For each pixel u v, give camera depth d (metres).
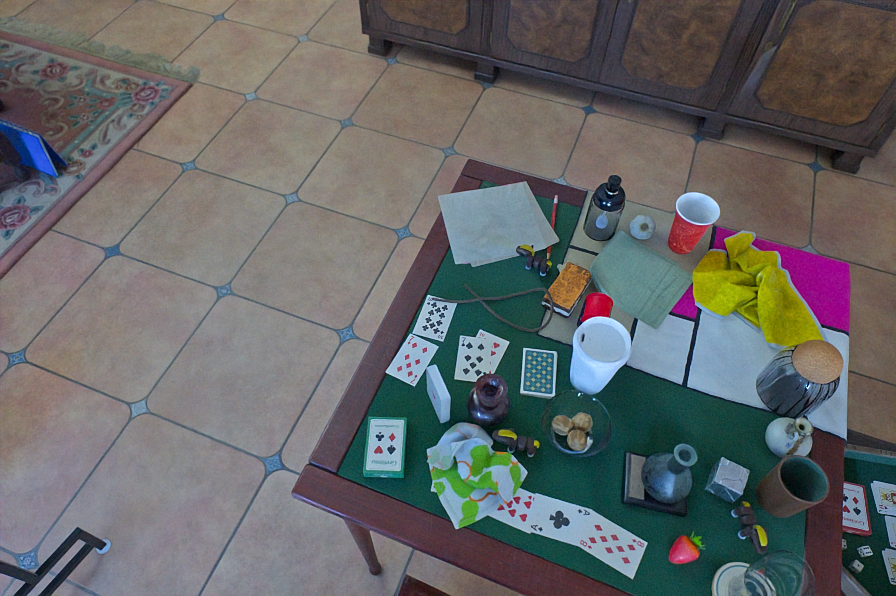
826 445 1.011
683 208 1.201
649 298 1.167
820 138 2.327
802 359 0.958
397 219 2.249
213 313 2.013
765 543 0.879
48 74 2.690
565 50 2.433
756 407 1.047
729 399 1.055
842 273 1.208
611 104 2.625
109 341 1.950
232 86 2.674
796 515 0.947
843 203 2.310
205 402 1.835
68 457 1.737
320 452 0.998
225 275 2.100
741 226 2.242
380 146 2.467
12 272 2.100
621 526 0.936
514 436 0.967
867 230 2.236
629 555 0.912
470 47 2.589
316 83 2.690
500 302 1.166
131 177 2.359
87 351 1.929
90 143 2.440
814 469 0.907
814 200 2.319
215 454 1.745
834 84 2.155
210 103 2.609
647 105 2.623
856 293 2.077
